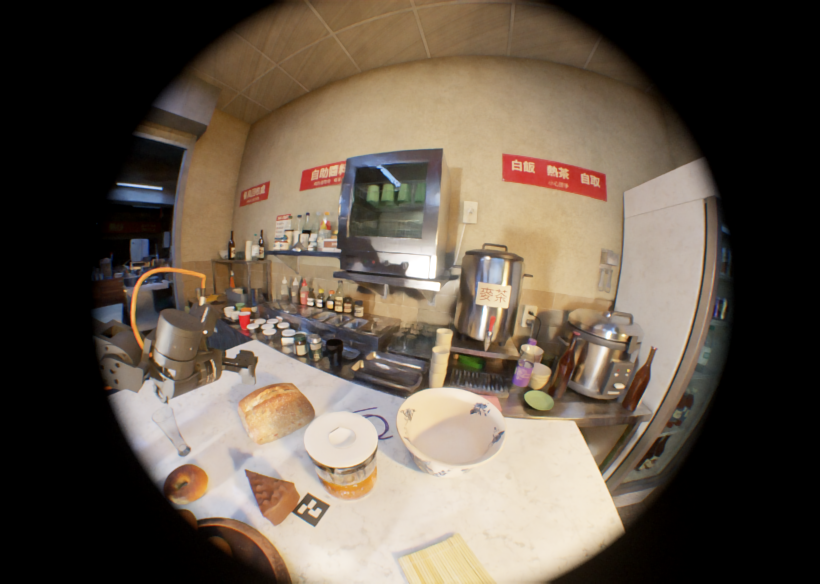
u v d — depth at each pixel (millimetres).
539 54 640
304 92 1208
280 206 1443
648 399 435
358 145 1172
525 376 647
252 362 255
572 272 934
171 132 688
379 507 243
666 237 443
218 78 662
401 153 714
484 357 1000
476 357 951
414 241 757
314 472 294
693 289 308
